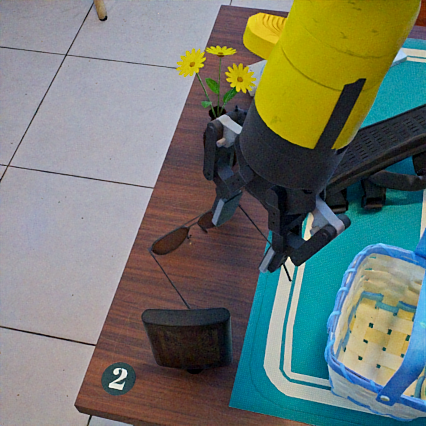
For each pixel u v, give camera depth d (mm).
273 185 486
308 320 846
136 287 889
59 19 2407
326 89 381
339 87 378
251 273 893
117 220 1873
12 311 1721
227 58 1143
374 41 353
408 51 1128
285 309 857
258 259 905
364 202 921
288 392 793
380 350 815
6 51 2319
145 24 2367
